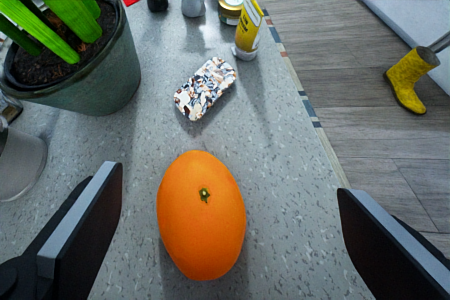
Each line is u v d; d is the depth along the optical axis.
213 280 0.139
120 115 0.237
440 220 0.639
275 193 0.164
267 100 0.217
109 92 0.196
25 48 0.176
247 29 0.212
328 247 0.140
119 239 0.163
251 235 0.151
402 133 0.807
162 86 0.253
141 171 0.193
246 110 0.214
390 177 0.727
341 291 0.127
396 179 0.721
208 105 0.212
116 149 0.211
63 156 0.217
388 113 0.863
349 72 1.016
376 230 0.051
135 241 0.160
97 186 0.065
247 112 0.212
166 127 0.217
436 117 0.822
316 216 0.151
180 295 0.138
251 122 0.205
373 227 0.052
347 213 0.062
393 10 1.047
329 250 0.139
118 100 0.222
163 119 0.224
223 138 0.199
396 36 1.102
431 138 0.780
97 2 0.232
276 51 0.257
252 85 0.231
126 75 0.211
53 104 0.167
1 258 0.169
